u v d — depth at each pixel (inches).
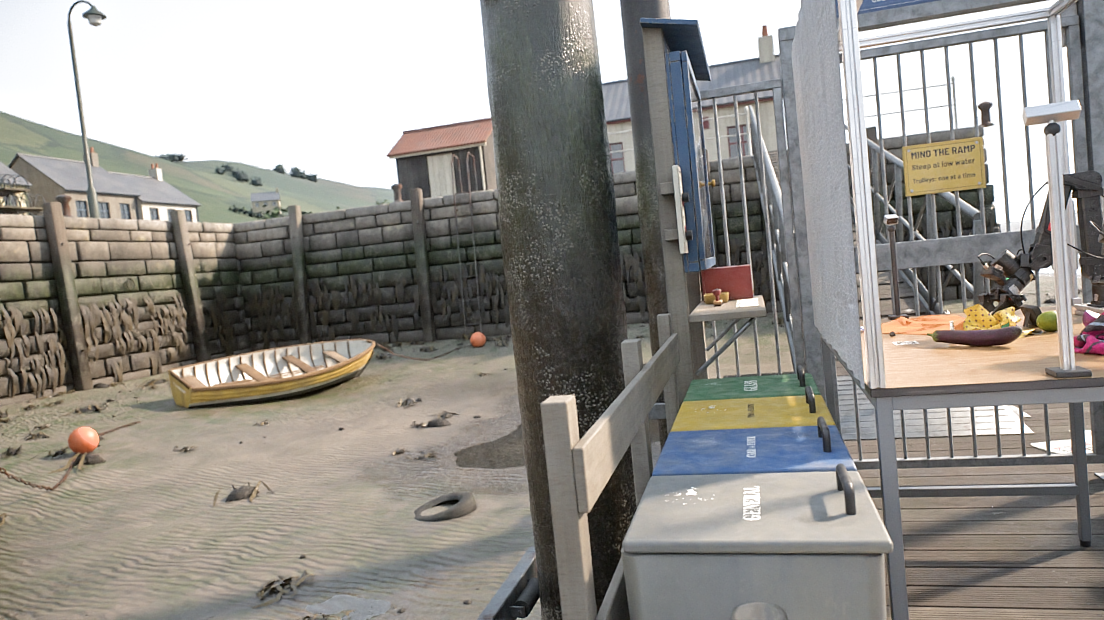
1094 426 127.91
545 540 105.42
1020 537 108.36
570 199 100.43
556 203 100.28
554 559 104.67
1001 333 73.85
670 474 59.35
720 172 140.75
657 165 106.48
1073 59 124.54
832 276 79.35
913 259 133.11
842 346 75.43
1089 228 87.73
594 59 103.74
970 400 59.24
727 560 44.26
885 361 72.86
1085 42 123.37
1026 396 58.20
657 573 45.42
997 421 132.04
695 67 126.72
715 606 44.74
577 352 101.45
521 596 111.83
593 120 102.38
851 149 59.74
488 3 102.61
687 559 44.86
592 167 101.79
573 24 100.69
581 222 100.84
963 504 123.35
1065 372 57.40
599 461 48.23
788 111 135.70
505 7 100.40
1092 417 128.29
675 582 45.20
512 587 112.66
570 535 44.85
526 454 107.83
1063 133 100.63
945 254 131.74
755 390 88.96
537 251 101.30
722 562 44.34
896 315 106.91
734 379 97.79
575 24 100.88
